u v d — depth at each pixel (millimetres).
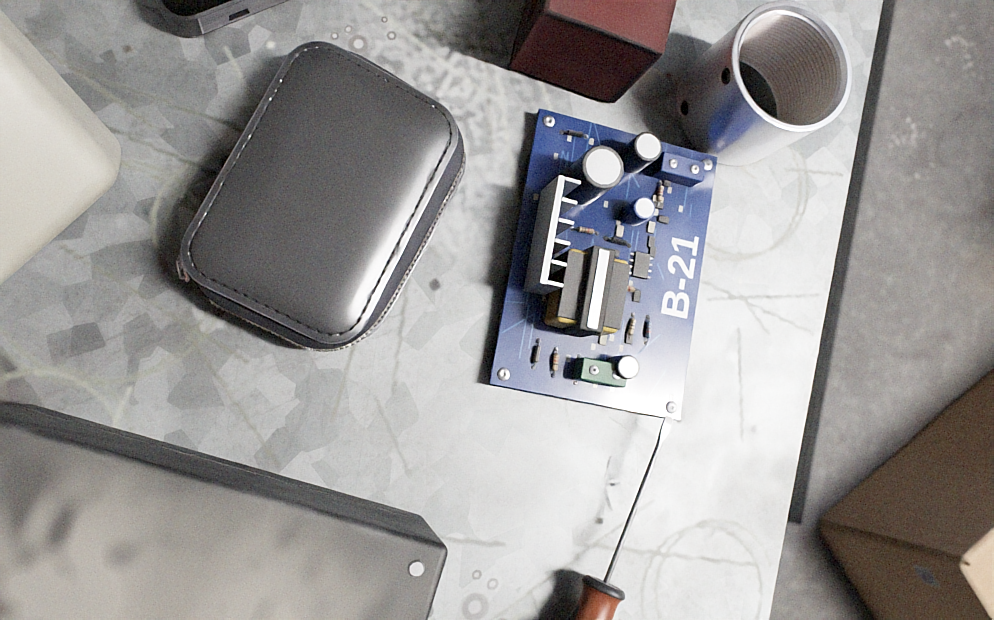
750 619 326
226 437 284
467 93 319
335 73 279
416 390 302
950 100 1425
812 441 1284
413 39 316
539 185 314
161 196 287
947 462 1203
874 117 1378
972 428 1250
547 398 314
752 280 342
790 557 1257
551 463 312
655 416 325
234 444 284
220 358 286
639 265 319
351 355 297
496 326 312
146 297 282
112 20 289
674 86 342
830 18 366
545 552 308
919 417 1341
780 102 347
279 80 276
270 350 291
